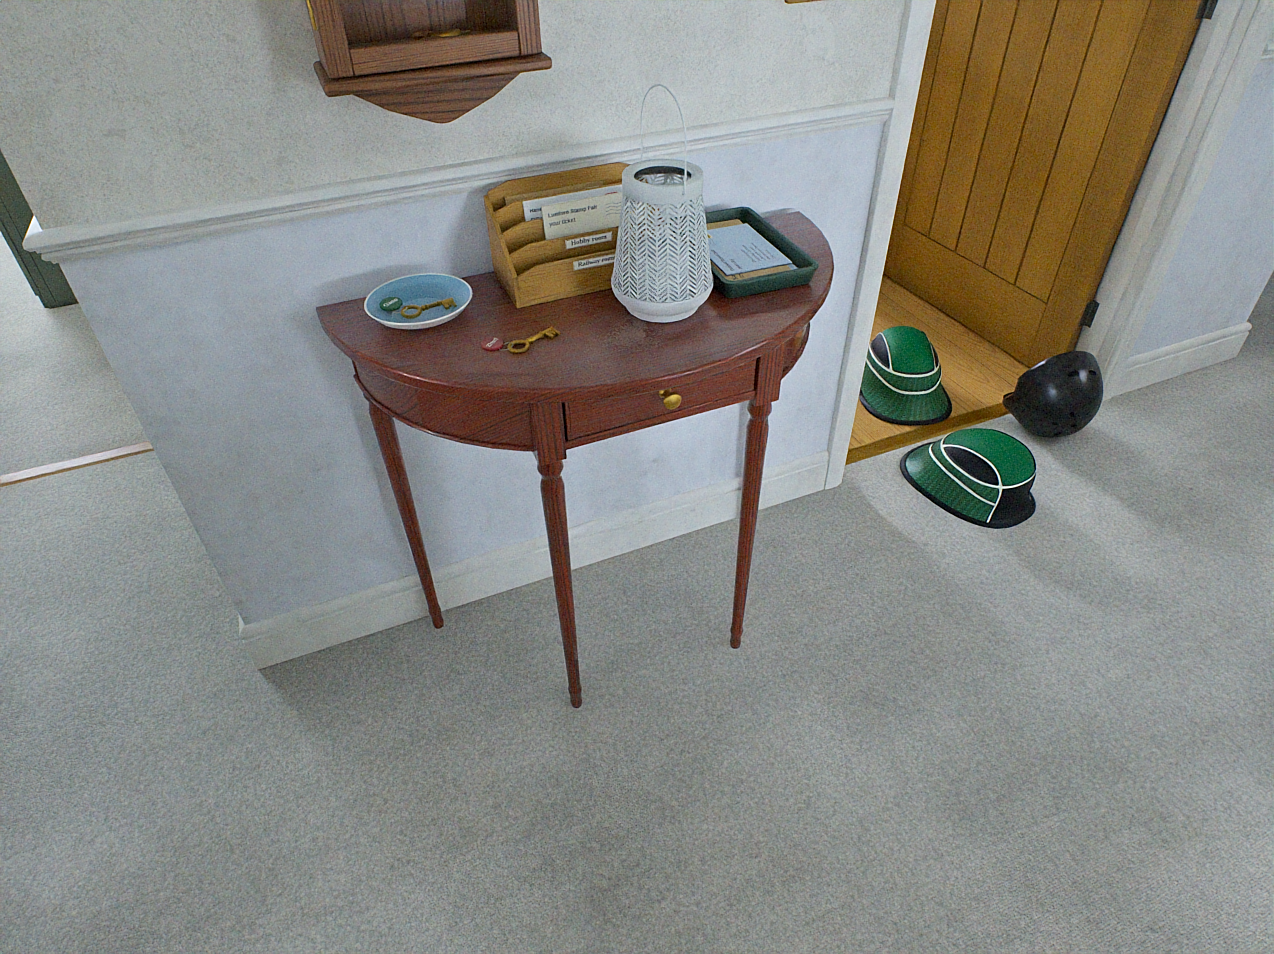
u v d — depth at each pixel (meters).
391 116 1.121
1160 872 1.284
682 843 1.336
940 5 2.318
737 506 1.913
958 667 1.595
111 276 1.101
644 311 1.127
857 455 2.105
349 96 1.086
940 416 2.219
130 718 1.537
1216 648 1.617
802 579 1.782
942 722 1.501
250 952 1.218
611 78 1.211
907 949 1.206
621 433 1.156
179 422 1.263
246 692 1.579
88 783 1.435
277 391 1.297
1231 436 2.145
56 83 0.952
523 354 1.097
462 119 1.161
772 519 1.931
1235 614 1.683
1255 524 1.887
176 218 1.070
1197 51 1.767
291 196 1.114
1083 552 1.828
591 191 1.227
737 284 1.182
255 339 1.233
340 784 1.427
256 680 1.600
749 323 1.151
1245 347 2.485
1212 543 1.842
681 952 1.209
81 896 1.284
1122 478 2.022
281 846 1.343
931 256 2.644
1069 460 2.080
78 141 0.995
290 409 1.325
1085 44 1.958
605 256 1.201
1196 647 1.620
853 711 1.523
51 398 2.384
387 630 1.692
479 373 1.063
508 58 1.029
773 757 1.453
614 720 1.518
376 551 1.577
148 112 1.006
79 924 1.251
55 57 0.938
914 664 1.603
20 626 1.716
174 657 1.647
